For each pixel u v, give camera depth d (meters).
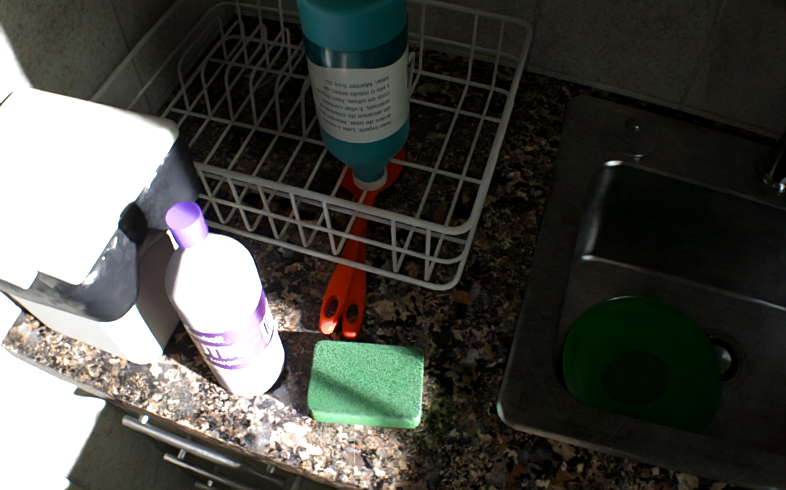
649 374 0.739
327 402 0.521
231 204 0.583
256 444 0.531
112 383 0.560
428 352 0.582
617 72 0.755
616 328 0.773
